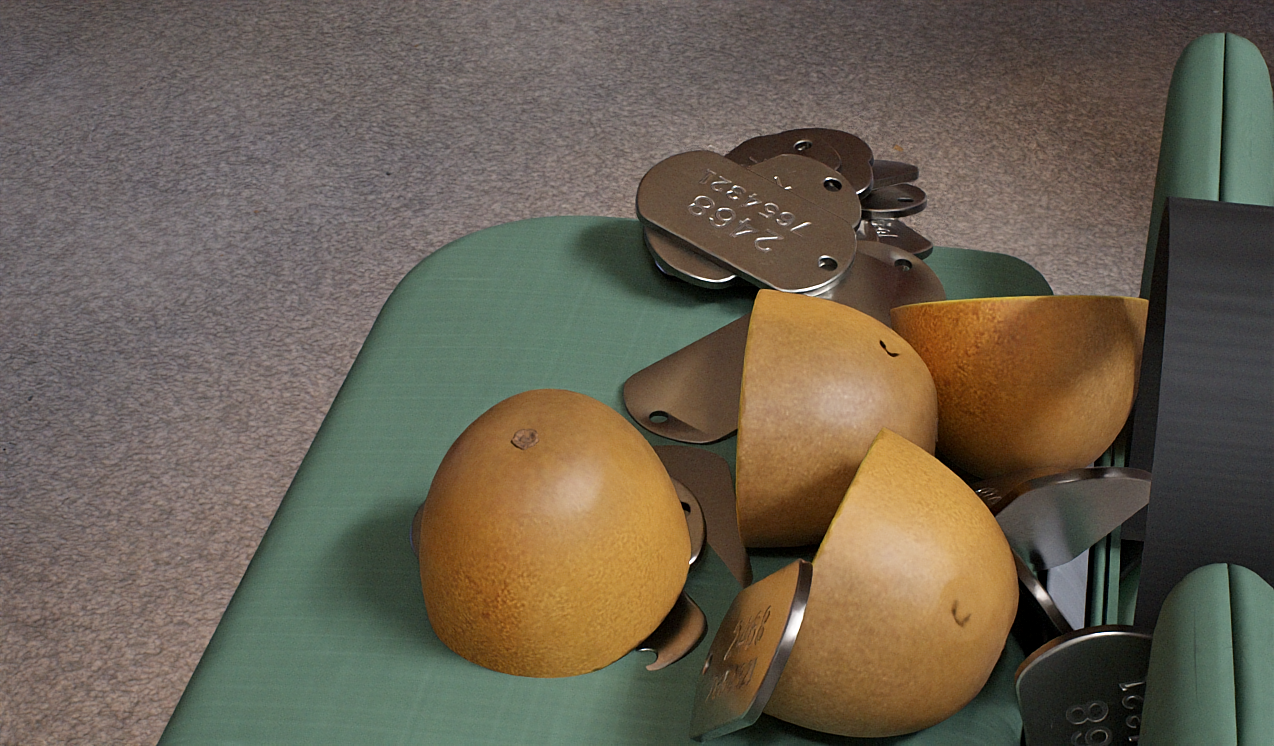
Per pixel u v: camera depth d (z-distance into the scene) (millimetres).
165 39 1852
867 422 450
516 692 440
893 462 420
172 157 1694
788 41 1846
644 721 434
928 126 1732
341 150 1702
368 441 512
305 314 1523
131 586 1296
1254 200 494
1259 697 352
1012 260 575
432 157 1693
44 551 1321
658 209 554
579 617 437
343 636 456
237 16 1885
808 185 567
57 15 1891
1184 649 368
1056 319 471
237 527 1340
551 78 1794
